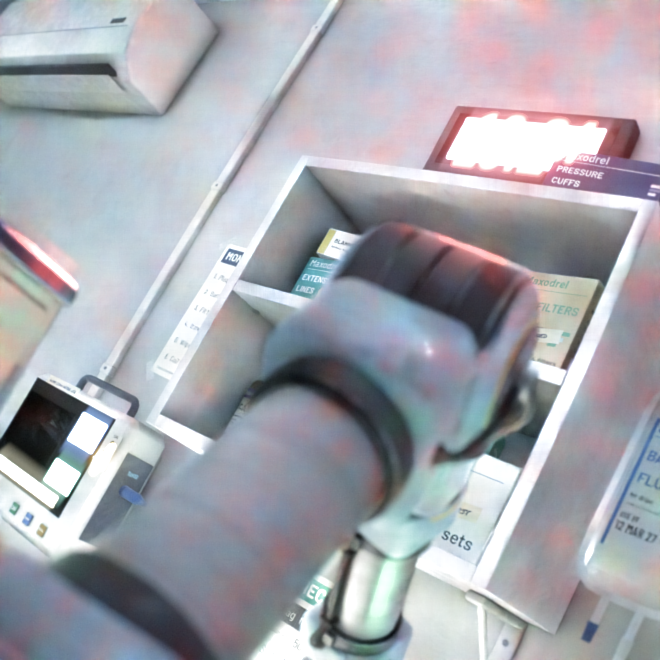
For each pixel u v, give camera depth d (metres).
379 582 0.524
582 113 1.322
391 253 0.382
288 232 1.219
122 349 1.620
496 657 0.963
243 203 1.669
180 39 1.991
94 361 1.672
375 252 0.382
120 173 1.982
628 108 1.278
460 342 0.344
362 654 0.558
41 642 0.203
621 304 0.852
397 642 0.575
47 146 2.268
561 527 0.873
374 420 0.310
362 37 1.741
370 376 0.322
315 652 0.580
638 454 0.709
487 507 0.862
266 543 0.261
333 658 0.563
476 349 0.353
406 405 0.319
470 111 1.409
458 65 1.537
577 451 0.854
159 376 1.545
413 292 0.369
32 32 2.222
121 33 1.914
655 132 1.228
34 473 1.298
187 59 2.021
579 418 0.836
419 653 1.029
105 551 0.246
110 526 1.235
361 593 0.533
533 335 0.387
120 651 0.204
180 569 0.240
